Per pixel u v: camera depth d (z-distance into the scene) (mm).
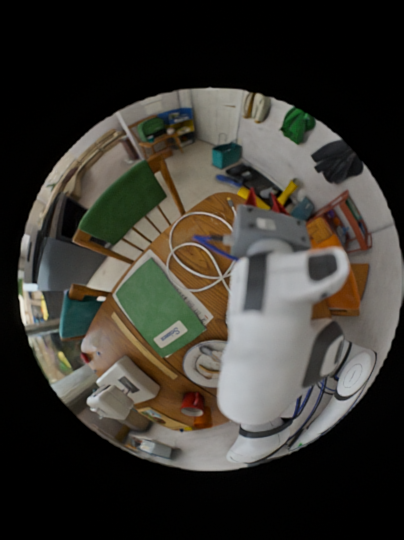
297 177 810
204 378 370
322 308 386
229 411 78
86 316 371
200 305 391
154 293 385
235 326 113
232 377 92
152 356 383
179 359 386
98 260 1043
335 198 551
